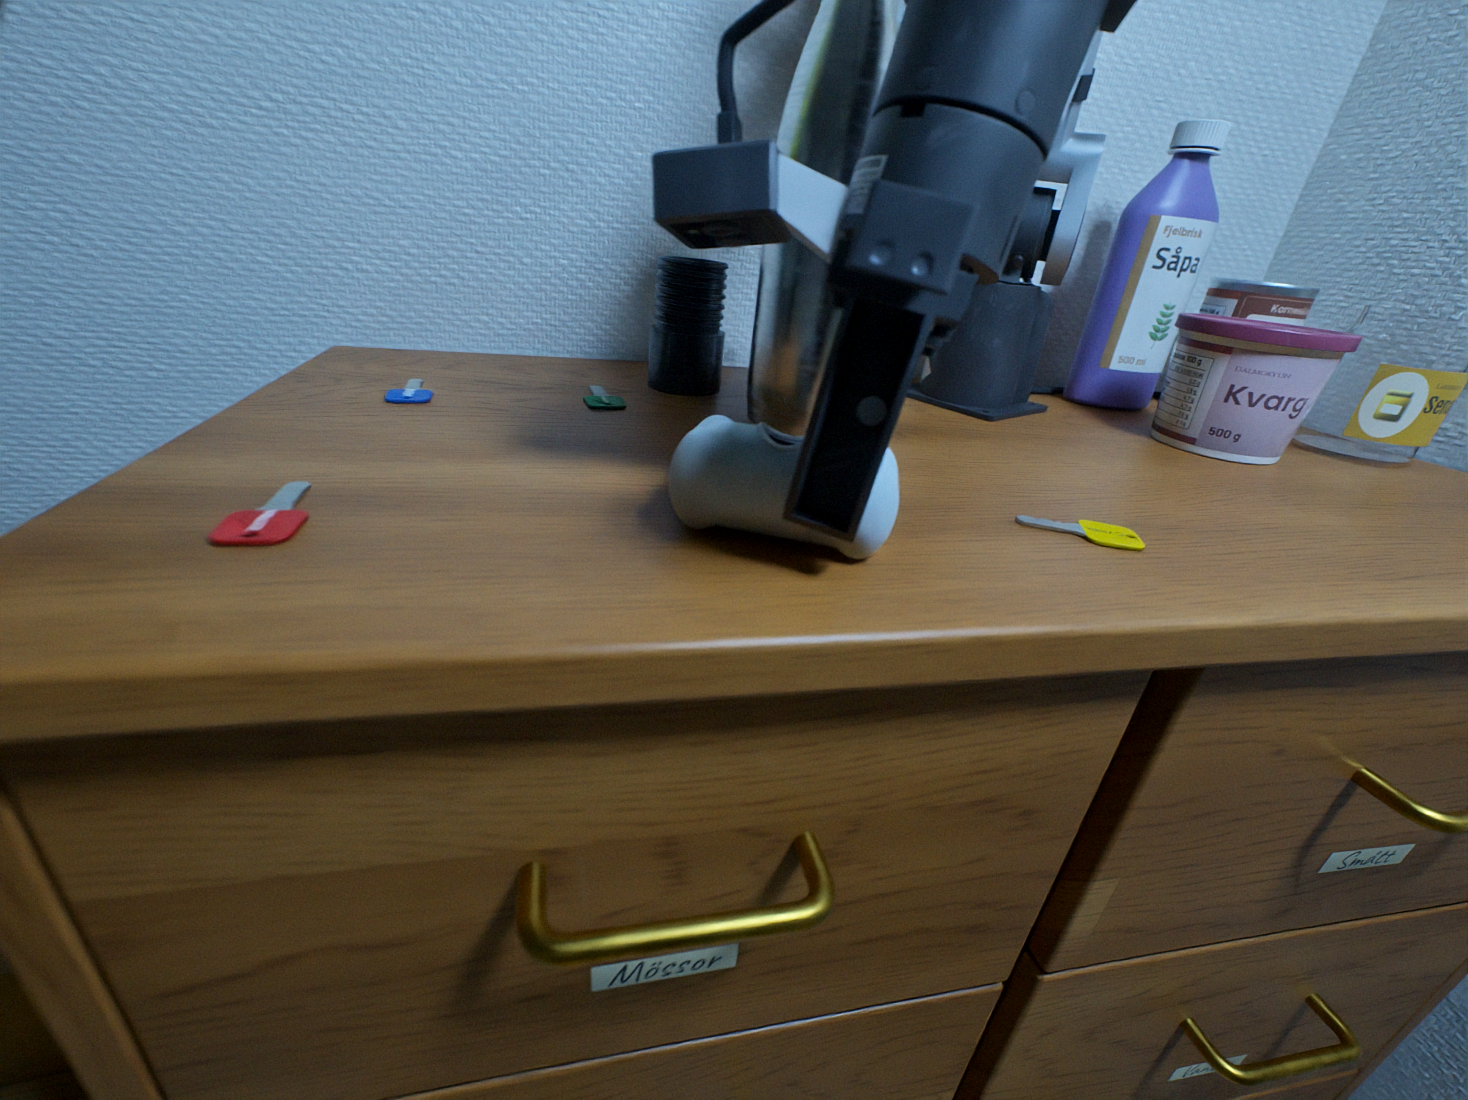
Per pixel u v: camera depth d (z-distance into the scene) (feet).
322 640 0.557
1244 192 1.967
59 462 1.611
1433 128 1.712
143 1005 0.713
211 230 1.470
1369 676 0.938
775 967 0.946
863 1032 1.088
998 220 0.656
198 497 0.775
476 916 0.765
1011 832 0.921
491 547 0.737
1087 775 0.900
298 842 0.661
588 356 1.774
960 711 0.785
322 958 0.741
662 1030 0.957
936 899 0.957
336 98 1.415
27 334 1.485
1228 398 1.385
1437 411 1.456
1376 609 0.829
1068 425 1.590
